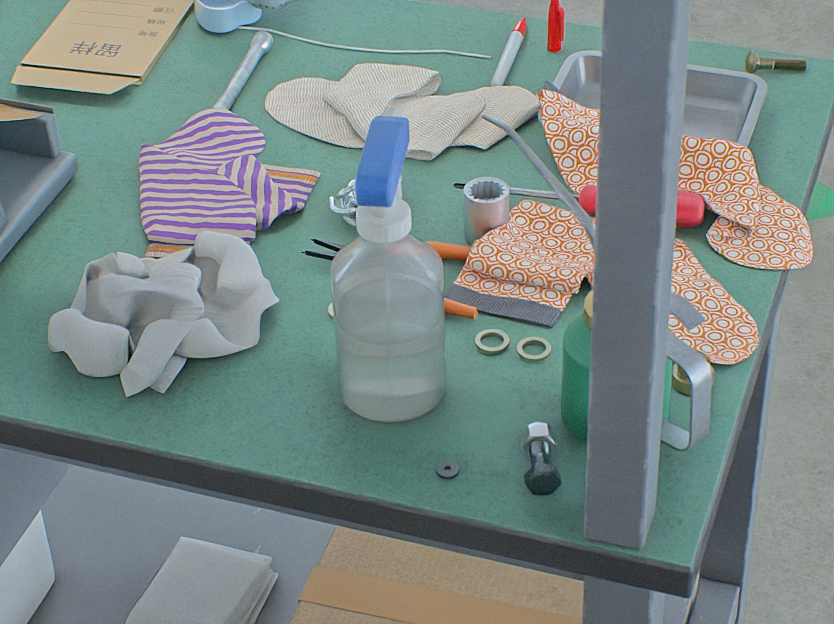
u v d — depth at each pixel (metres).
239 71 1.640
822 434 2.432
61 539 2.057
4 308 1.402
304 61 1.678
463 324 1.370
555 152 1.516
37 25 1.746
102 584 2.001
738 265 1.417
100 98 1.638
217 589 1.934
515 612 1.739
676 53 0.951
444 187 1.512
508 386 1.313
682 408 1.288
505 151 1.551
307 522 2.066
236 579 1.944
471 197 1.424
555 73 1.648
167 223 1.456
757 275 1.406
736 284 1.398
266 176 1.502
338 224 1.475
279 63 1.677
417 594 1.761
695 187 1.489
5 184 1.493
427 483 1.237
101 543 2.050
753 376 1.324
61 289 1.419
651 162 0.992
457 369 1.329
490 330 1.357
